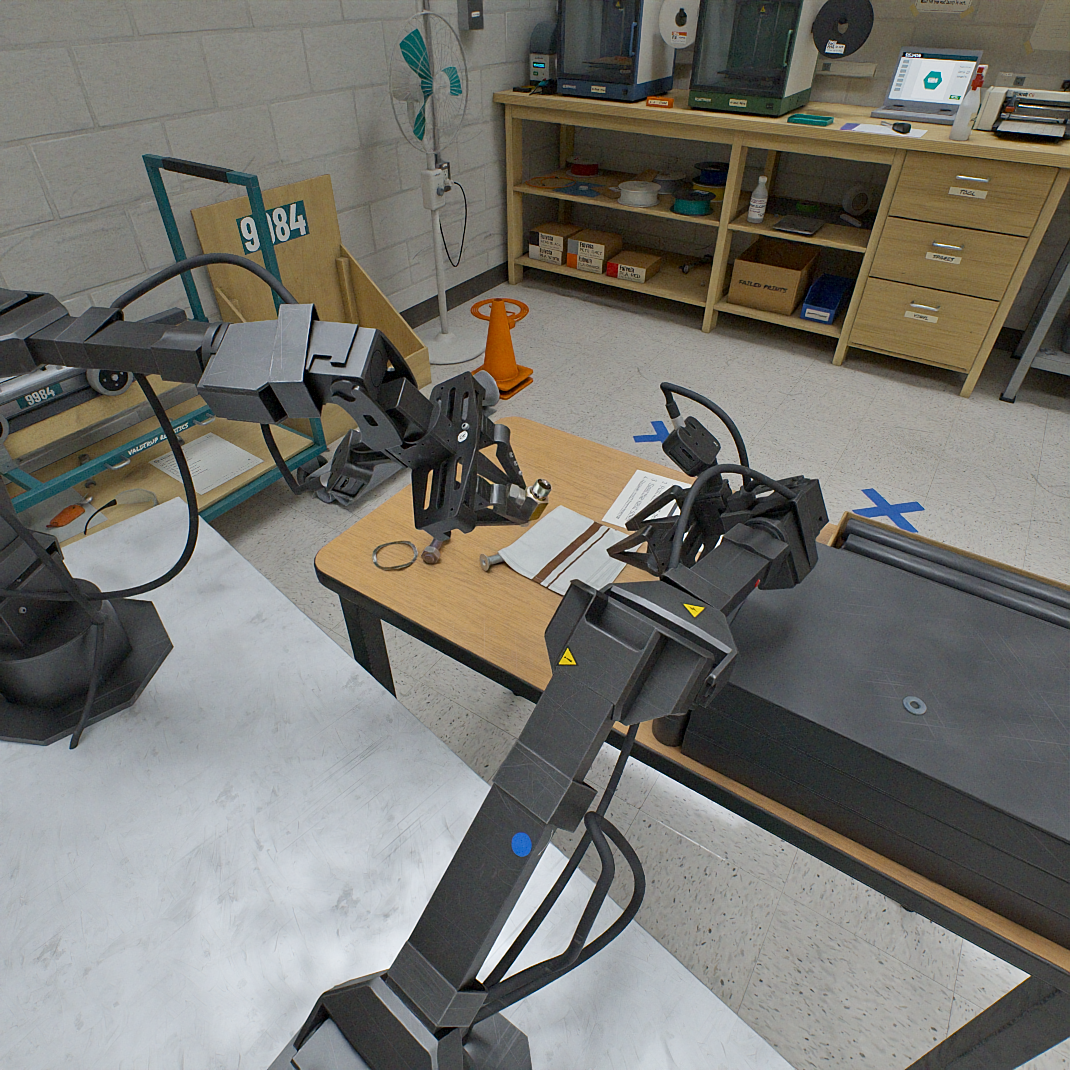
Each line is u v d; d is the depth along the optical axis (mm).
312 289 2706
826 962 1222
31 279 1923
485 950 385
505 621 849
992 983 1197
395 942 570
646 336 3263
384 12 2567
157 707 747
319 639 824
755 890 1317
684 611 468
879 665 628
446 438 543
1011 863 547
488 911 379
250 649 811
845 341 2963
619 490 1061
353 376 462
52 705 733
